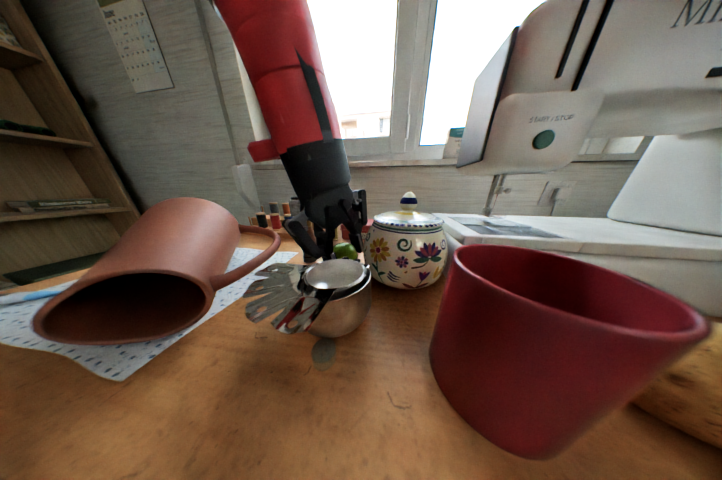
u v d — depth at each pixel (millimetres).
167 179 856
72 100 684
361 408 99
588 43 129
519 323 61
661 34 121
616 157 459
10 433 89
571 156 157
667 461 80
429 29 514
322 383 112
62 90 666
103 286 140
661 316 61
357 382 112
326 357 129
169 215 191
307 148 141
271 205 485
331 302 114
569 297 94
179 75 639
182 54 608
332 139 148
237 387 109
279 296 121
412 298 198
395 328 155
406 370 120
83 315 120
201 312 155
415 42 528
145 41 612
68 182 817
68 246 829
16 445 85
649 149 218
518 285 116
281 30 107
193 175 812
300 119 130
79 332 116
